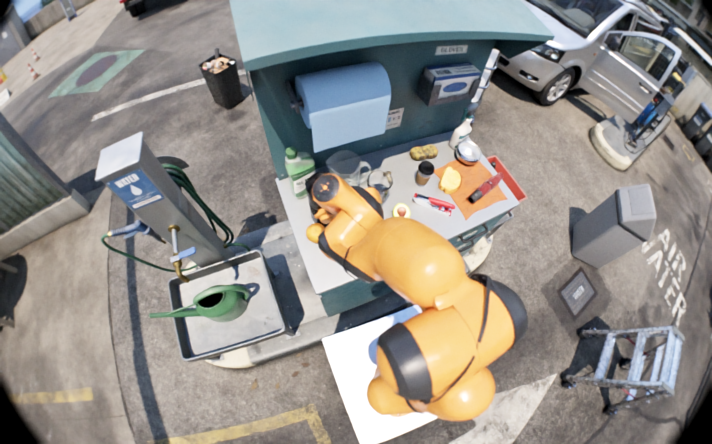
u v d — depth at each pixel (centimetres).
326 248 61.7
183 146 239.7
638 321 162.7
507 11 65.1
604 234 161.8
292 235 182.5
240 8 48.9
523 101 309.6
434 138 127.5
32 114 284.1
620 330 127.3
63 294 150.5
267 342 145.5
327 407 139.7
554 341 161.0
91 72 336.0
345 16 51.2
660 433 96.7
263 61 45.3
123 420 112.4
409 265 33.7
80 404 107.8
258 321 124.6
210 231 121.8
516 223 213.2
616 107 267.4
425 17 55.3
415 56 84.4
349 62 77.4
